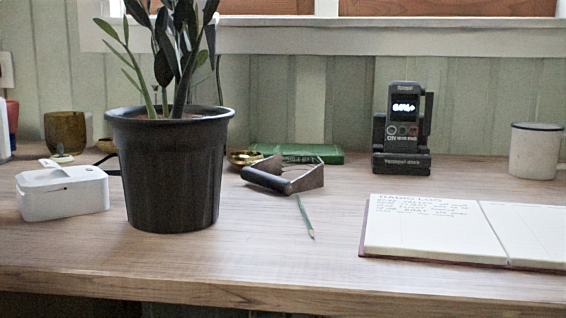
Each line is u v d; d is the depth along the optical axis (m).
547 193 0.837
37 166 0.989
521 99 1.118
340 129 1.185
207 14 0.591
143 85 0.645
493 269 0.551
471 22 1.078
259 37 1.158
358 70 1.152
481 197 0.812
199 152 0.624
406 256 0.574
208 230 0.659
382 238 0.600
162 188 0.624
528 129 0.902
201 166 0.632
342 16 1.199
